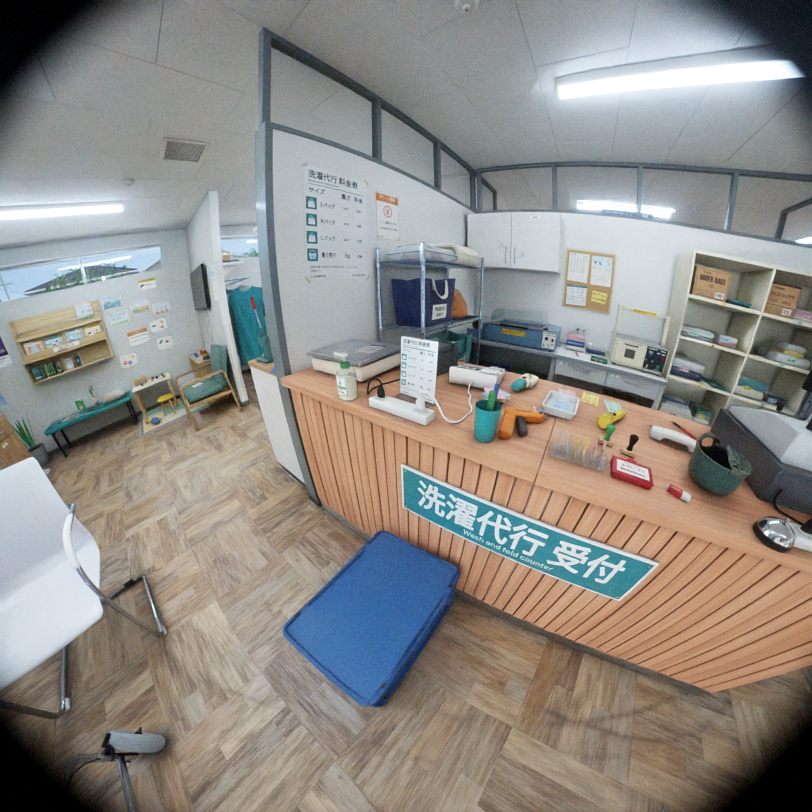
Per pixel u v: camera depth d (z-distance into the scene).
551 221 1.640
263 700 0.556
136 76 0.403
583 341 1.877
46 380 1.564
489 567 0.811
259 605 0.932
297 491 1.683
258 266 3.739
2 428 0.900
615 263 1.662
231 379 2.860
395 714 0.568
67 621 0.345
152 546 1.080
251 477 1.784
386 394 0.931
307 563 1.188
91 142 0.585
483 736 0.477
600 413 0.766
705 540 0.308
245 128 1.028
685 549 0.366
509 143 1.427
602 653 0.620
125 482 1.532
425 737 0.492
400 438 0.825
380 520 1.130
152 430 2.355
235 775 0.318
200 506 1.456
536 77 0.695
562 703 0.525
